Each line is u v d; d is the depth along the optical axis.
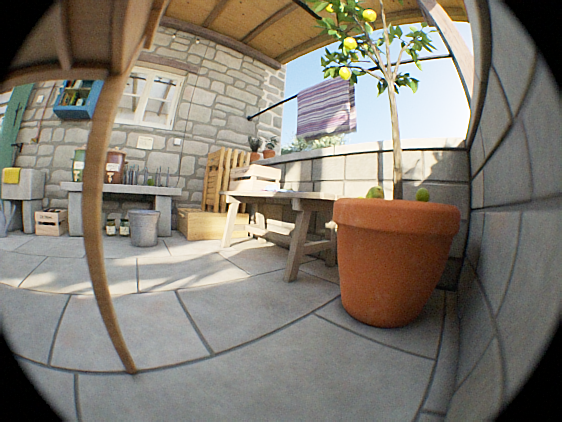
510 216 0.173
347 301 0.585
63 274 0.422
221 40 1.855
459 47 0.486
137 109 1.543
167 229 1.544
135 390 0.166
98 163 0.197
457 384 0.129
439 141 0.692
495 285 0.188
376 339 0.429
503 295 0.138
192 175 1.998
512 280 0.118
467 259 0.555
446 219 0.367
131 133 1.462
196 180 2.031
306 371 0.331
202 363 0.322
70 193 0.886
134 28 0.126
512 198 0.164
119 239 1.178
